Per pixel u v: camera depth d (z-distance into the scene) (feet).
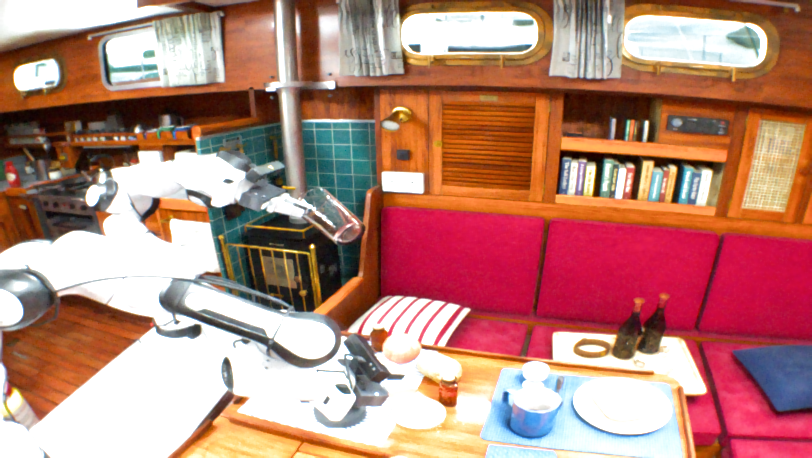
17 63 6.492
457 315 5.569
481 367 3.480
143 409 3.429
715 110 4.495
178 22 5.137
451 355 3.649
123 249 2.025
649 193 5.191
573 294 5.566
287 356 2.109
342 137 6.192
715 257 5.092
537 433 2.647
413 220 5.876
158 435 3.145
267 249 5.389
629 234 5.178
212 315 2.006
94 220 7.387
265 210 6.095
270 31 5.113
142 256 2.069
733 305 5.028
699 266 5.038
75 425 3.143
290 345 2.104
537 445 2.620
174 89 5.829
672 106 4.622
